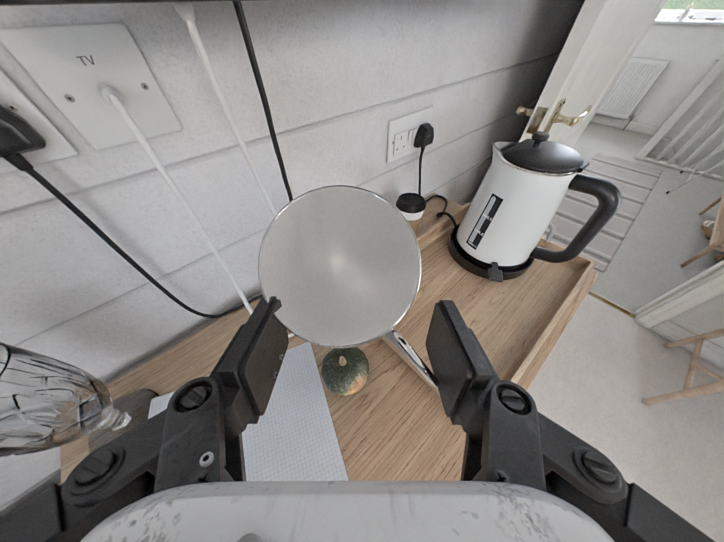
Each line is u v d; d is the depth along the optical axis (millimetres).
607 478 55
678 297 1138
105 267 300
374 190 566
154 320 384
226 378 70
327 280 152
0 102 187
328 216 122
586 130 3166
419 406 338
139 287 344
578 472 57
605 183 326
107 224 278
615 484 55
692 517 825
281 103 327
